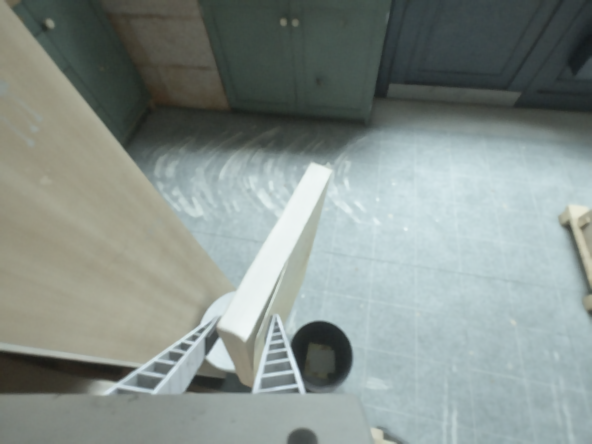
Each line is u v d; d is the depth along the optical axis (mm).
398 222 1588
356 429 59
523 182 1679
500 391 1162
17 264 362
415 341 1274
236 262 1518
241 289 166
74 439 56
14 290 363
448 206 1624
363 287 1412
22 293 373
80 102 414
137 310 602
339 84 1757
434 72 1915
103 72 1693
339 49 1579
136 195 551
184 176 1848
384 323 1320
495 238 1507
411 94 2070
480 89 1944
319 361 1250
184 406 66
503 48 1724
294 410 64
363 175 1772
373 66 1618
